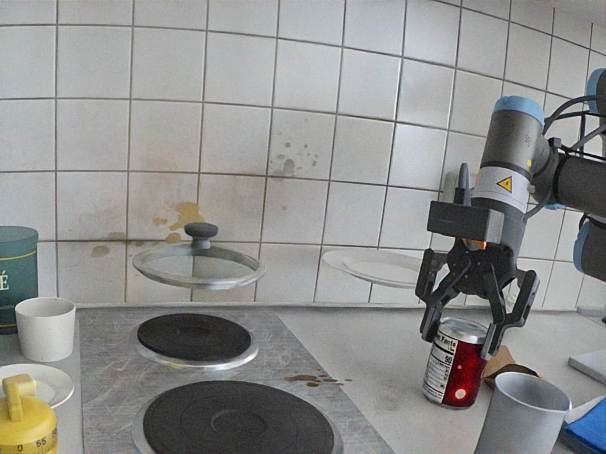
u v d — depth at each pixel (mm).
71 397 597
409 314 883
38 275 818
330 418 568
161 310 844
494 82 765
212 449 491
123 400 588
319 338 771
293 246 849
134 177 775
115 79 713
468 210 495
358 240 857
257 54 718
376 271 784
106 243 811
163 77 719
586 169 521
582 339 830
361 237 856
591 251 708
